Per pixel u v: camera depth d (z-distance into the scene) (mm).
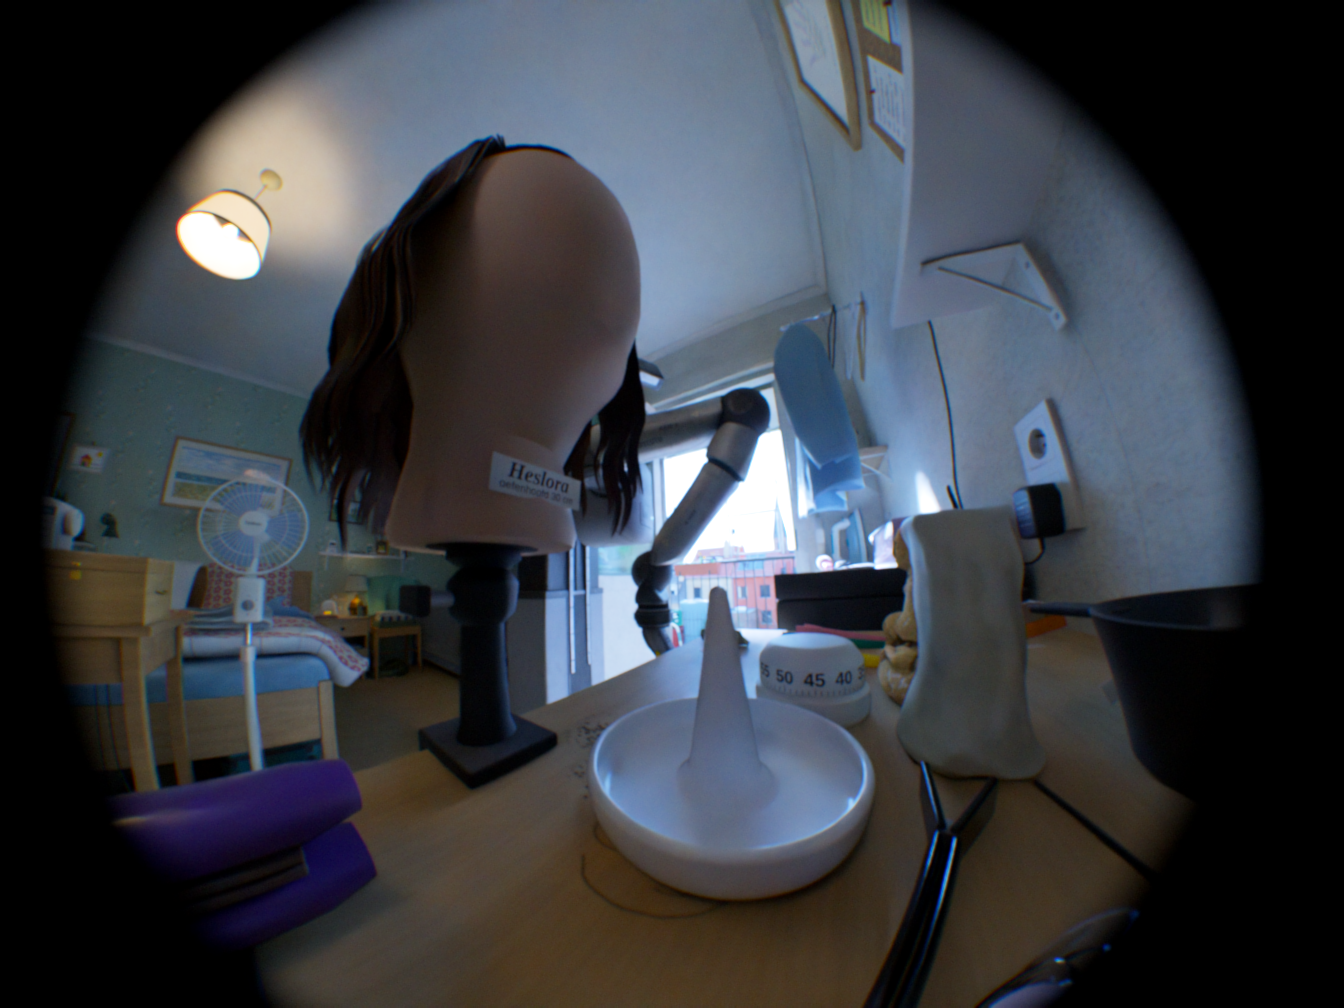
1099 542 187
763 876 52
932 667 105
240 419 1608
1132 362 118
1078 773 62
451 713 1661
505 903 57
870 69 233
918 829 69
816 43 308
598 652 761
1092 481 189
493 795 102
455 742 127
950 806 74
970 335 354
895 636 190
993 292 250
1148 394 111
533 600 586
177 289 764
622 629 1541
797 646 168
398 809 85
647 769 110
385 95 510
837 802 80
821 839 55
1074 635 198
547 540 132
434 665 2690
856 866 62
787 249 1329
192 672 544
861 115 358
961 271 237
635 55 554
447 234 98
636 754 121
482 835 80
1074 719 91
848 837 57
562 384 132
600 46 519
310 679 845
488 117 694
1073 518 215
